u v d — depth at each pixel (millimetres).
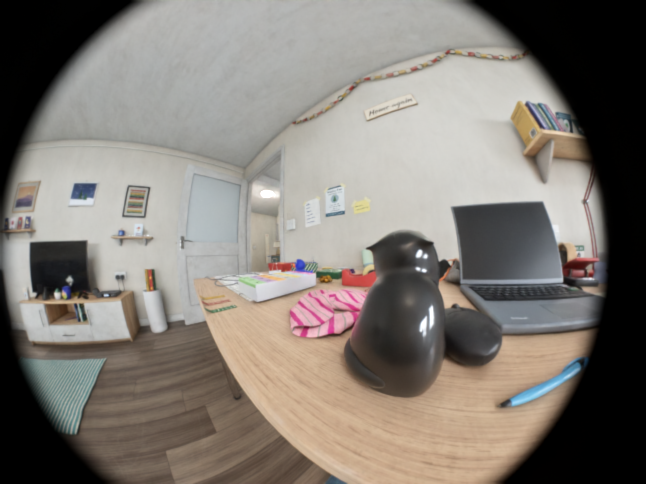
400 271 84
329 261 897
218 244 1553
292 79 632
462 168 337
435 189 452
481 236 185
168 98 463
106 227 629
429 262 74
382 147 604
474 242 199
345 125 745
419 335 56
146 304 859
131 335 615
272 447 240
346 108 715
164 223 1179
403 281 77
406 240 84
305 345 132
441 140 374
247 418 374
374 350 71
